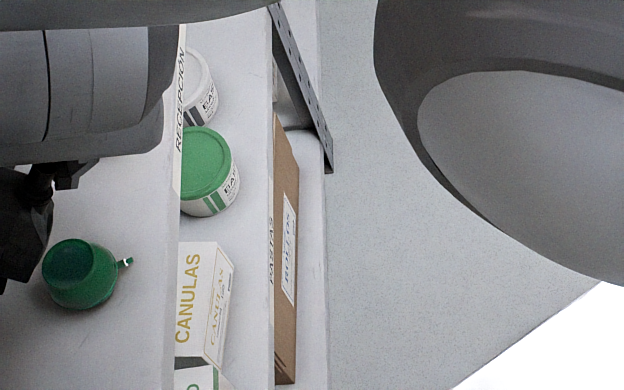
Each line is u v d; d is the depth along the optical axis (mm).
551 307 1814
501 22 149
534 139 156
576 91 148
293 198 1760
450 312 1823
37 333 894
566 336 832
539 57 147
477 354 1786
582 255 174
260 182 1372
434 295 1838
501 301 1825
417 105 174
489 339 1797
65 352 885
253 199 1362
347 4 2125
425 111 174
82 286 859
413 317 1823
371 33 2090
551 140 154
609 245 166
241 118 1417
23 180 727
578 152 153
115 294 905
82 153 701
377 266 1870
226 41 1474
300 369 1672
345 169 1960
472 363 1780
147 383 868
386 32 170
